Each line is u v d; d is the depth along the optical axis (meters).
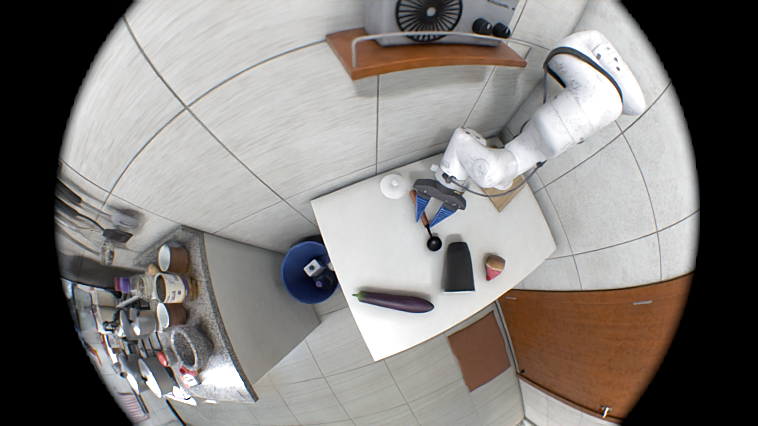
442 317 0.517
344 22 0.177
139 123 0.118
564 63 0.133
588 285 0.432
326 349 1.109
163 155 0.197
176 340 0.274
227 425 0.728
